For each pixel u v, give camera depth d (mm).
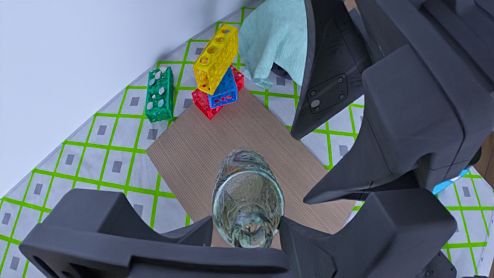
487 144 1285
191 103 471
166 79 452
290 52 400
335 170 91
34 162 399
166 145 427
